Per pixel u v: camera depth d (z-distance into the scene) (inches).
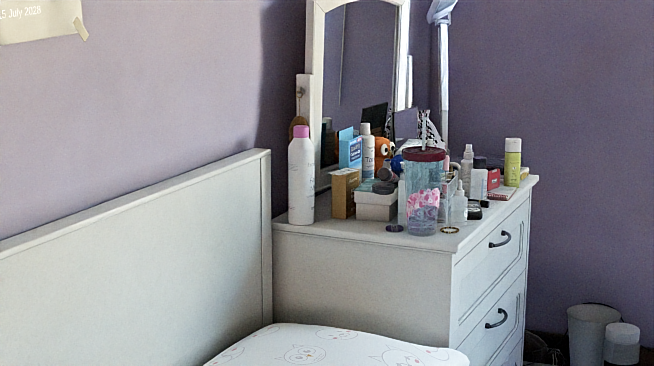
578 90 138.84
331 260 99.23
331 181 107.43
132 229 78.48
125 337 79.00
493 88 143.75
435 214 97.14
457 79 145.67
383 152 109.80
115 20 77.80
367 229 98.06
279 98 104.31
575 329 138.32
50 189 72.75
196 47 88.82
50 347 70.69
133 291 79.41
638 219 139.08
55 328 71.01
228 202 91.87
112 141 78.99
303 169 98.14
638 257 140.15
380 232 97.05
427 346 91.77
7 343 66.56
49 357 70.69
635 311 141.89
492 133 145.19
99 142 77.48
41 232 69.50
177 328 85.93
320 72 102.27
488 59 143.18
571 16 137.15
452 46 144.96
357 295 98.85
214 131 93.05
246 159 93.72
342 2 103.76
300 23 107.04
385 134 111.92
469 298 102.39
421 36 142.22
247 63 97.45
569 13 137.18
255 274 98.06
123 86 79.59
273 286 102.62
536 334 148.22
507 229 112.72
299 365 81.62
